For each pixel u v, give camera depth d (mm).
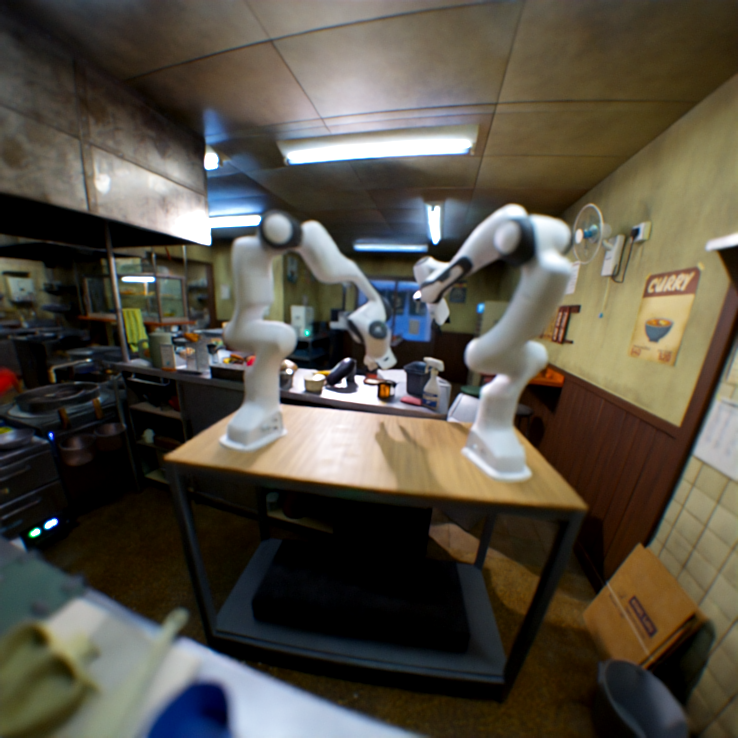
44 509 1212
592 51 818
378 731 333
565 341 1976
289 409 1104
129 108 1097
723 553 729
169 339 1526
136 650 384
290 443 839
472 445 816
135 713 315
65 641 378
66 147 920
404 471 734
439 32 821
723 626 684
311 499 1716
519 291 644
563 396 1942
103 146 1032
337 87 1097
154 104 1191
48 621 400
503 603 1210
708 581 756
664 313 1087
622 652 902
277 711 346
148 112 1177
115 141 1073
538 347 746
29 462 1147
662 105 988
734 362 776
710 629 717
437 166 1718
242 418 808
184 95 1150
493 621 1021
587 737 760
